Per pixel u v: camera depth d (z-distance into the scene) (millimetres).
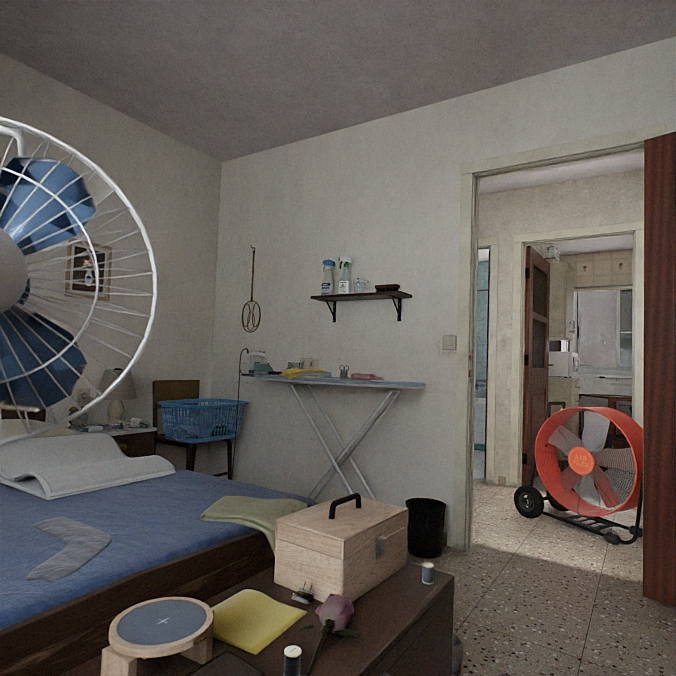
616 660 1613
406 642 973
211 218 3659
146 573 990
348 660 851
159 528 1245
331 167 3169
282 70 2532
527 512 3112
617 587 2162
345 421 2989
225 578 1175
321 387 3103
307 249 3235
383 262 2914
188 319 3478
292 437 3205
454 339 2634
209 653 828
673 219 2075
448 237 2699
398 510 1246
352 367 2986
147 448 2775
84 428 2560
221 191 3727
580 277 6220
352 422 2961
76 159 2794
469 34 2207
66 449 1873
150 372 3213
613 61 2303
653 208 2129
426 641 1061
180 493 1573
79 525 1221
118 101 2899
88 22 2218
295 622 969
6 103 2488
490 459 4047
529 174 3765
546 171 3697
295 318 3254
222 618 943
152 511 1380
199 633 744
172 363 3362
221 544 1175
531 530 2888
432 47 2306
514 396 3974
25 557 1041
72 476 1559
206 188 3617
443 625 1149
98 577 958
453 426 2615
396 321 2841
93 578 952
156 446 3254
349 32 2223
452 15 2092
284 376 2768
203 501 1494
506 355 4041
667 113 2171
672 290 2058
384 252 2914
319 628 950
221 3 2070
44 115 2645
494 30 2175
